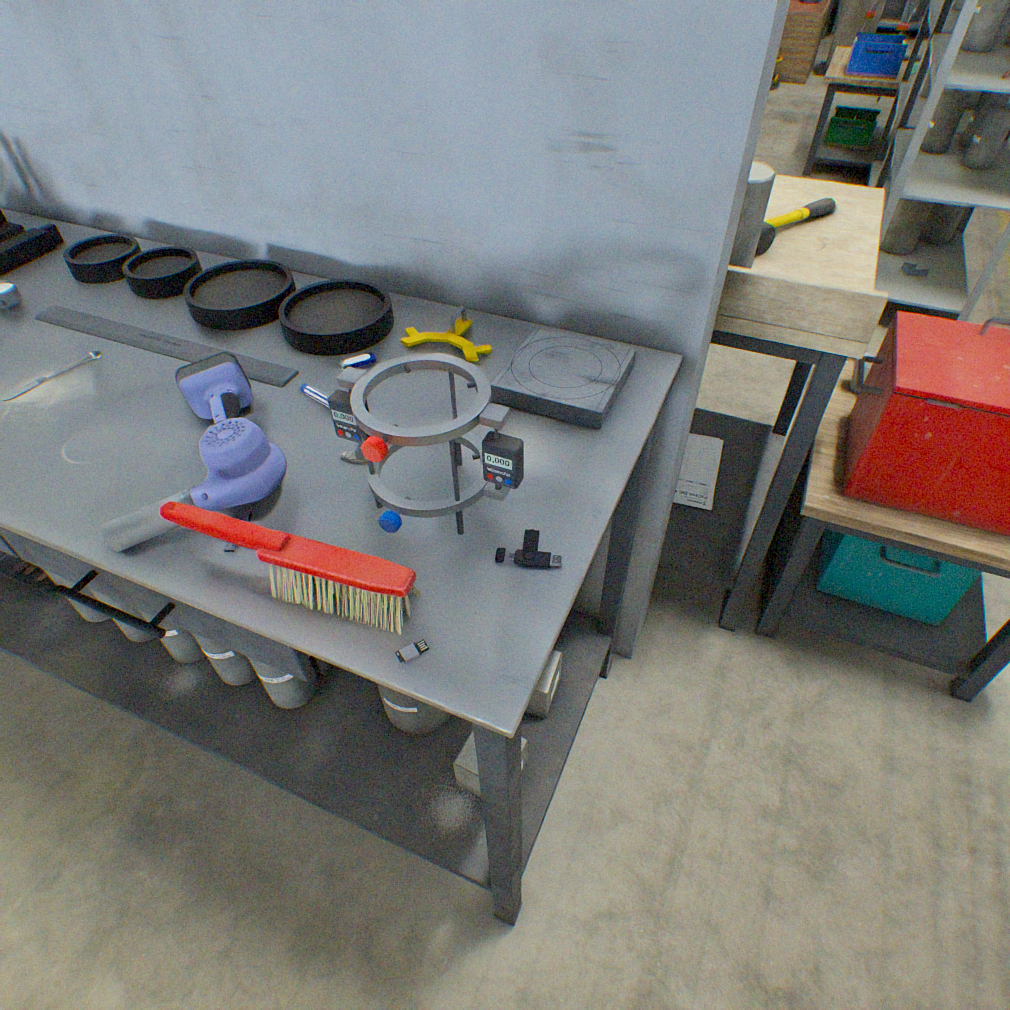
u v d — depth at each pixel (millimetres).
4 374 975
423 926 1234
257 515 768
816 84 5234
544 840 1337
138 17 1000
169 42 1007
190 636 1375
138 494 794
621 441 853
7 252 1193
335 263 1166
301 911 1254
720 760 1448
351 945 1215
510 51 825
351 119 971
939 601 1514
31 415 905
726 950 1203
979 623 1571
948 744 1468
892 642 1537
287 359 995
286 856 1322
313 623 662
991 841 1327
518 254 1009
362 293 1086
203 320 1053
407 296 1126
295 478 811
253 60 972
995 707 1528
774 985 1166
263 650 781
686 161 827
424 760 1273
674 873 1293
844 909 1246
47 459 841
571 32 784
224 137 1083
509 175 931
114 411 910
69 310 1094
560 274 1003
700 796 1395
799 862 1304
